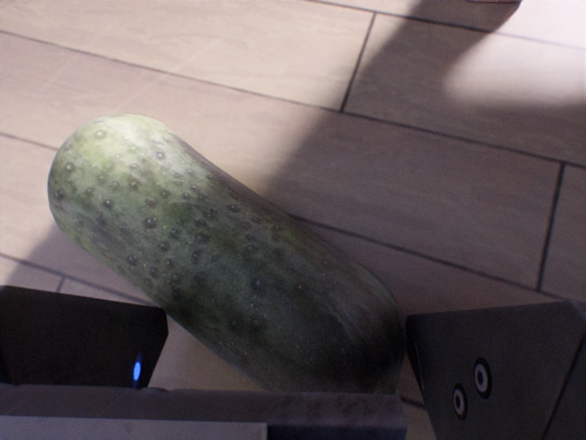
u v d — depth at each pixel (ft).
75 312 0.286
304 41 0.682
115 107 0.693
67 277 0.633
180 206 0.461
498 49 0.642
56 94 0.712
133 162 0.478
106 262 0.509
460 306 0.562
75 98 0.706
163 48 0.709
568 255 0.562
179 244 0.450
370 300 0.441
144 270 0.470
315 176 0.627
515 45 0.640
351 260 0.494
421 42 0.659
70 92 0.709
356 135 0.635
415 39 0.661
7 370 0.217
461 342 0.344
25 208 0.668
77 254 0.640
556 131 0.602
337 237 0.602
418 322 0.457
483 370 0.301
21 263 0.647
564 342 0.217
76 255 0.640
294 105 0.658
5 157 0.694
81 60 0.722
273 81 0.672
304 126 0.648
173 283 0.456
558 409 0.222
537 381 0.239
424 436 0.531
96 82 0.708
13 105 0.716
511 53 0.638
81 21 0.741
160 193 0.466
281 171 0.635
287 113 0.656
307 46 0.679
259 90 0.671
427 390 0.423
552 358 0.226
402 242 0.590
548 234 0.571
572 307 0.212
